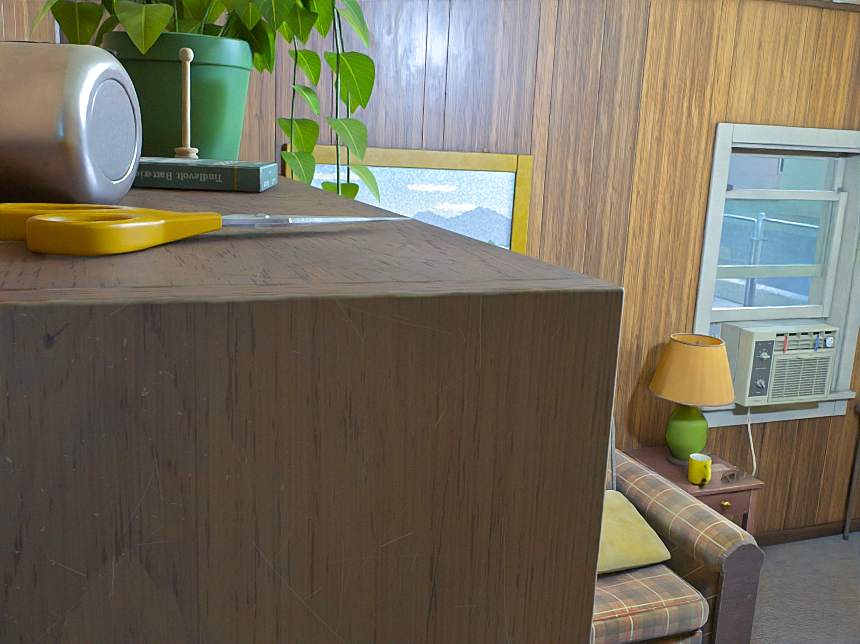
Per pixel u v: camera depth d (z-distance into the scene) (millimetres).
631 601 2666
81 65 416
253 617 271
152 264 293
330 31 2804
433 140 3011
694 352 3255
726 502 3214
